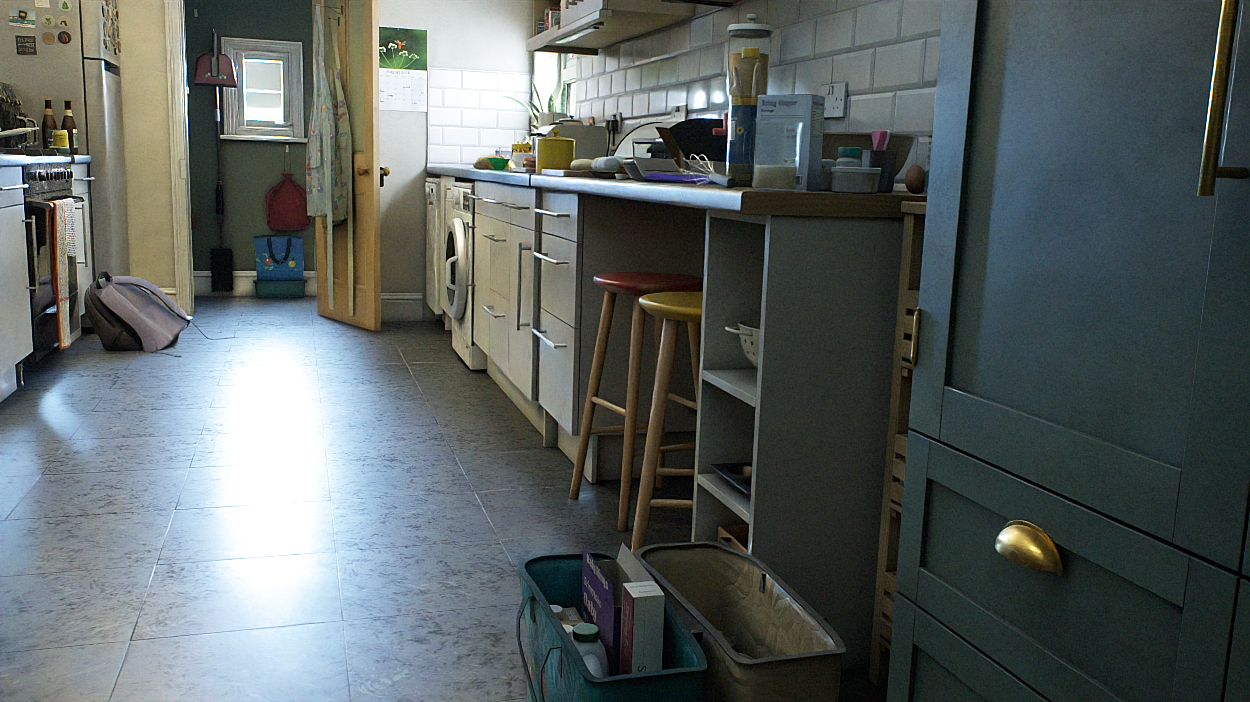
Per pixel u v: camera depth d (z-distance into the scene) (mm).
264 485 3024
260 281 6928
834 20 2704
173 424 3668
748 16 2927
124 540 2565
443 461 3325
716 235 2092
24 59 5089
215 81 6737
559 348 3220
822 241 1851
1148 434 994
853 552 1980
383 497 2953
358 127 5714
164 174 5937
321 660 1987
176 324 5208
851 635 2011
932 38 2296
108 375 4428
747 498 2017
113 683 1878
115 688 1861
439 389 4369
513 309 3798
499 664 1993
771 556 1929
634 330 2724
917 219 1814
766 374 1863
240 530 2658
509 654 2035
